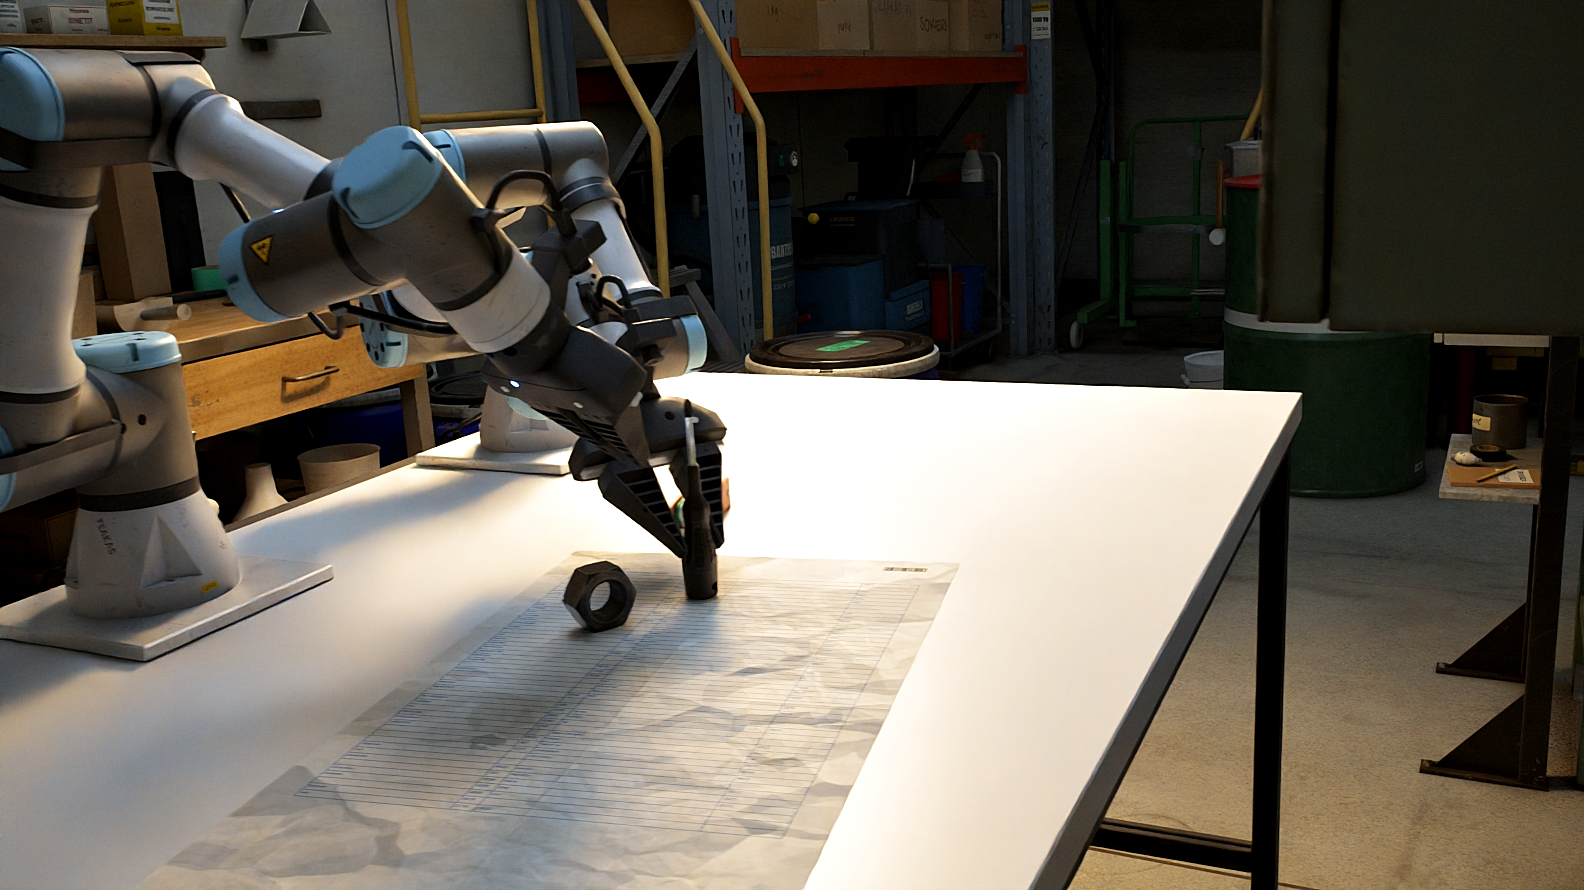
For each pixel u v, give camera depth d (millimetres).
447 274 843
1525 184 376
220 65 3151
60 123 884
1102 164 6628
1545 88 369
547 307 903
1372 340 3905
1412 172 388
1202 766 2502
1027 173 6205
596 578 1027
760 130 3657
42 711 952
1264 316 415
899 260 5337
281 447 3203
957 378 5695
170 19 2839
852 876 693
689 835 741
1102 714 856
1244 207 4021
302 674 990
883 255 5181
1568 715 2616
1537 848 2181
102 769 859
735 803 772
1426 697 2724
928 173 6913
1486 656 2797
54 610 1117
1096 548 1162
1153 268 7834
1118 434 1535
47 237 927
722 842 732
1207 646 3028
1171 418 1593
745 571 1154
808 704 893
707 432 1137
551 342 907
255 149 968
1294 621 3138
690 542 1082
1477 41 373
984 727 847
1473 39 374
